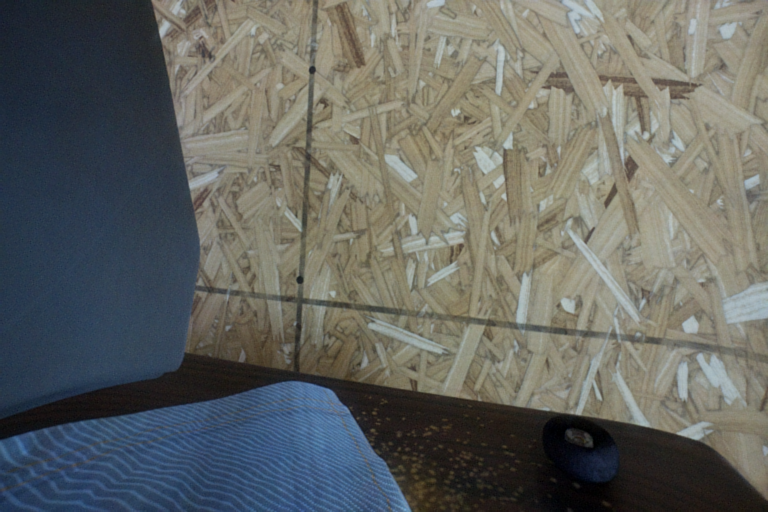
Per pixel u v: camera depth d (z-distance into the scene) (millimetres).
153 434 147
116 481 129
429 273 325
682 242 286
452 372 319
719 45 285
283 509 112
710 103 285
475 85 321
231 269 364
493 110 318
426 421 169
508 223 313
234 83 368
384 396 188
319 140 349
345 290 340
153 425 152
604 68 301
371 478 128
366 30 342
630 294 293
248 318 359
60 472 137
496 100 317
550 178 307
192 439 144
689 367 284
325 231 346
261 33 364
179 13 383
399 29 336
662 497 138
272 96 360
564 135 306
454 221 322
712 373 281
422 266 327
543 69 310
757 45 281
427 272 326
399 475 135
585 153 302
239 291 362
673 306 287
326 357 343
